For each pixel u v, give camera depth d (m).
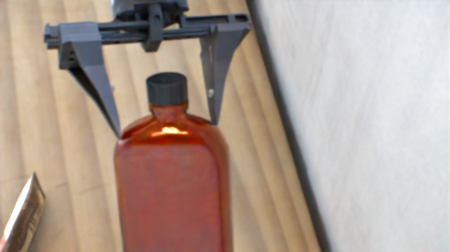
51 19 0.969
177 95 0.562
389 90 0.549
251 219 0.822
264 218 0.823
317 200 0.838
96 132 0.878
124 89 0.912
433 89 0.470
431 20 0.456
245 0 0.995
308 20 0.743
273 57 0.942
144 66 0.931
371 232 0.654
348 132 0.672
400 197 0.565
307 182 0.872
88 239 0.805
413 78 0.500
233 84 0.919
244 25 0.602
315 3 0.707
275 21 0.894
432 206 0.505
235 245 0.805
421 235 0.535
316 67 0.743
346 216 0.727
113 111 0.573
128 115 0.892
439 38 0.449
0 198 0.829
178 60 0.937
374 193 0.627
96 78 0.573
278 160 0.862
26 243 0.776
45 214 0.820
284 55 0.878
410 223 0.553
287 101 0.905
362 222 0.677
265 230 0.815
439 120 0.469
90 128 0.881
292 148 0.923
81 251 0.798
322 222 0.832
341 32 0.641
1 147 0.864
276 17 0.885
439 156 0.479
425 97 0.485
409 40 0.495
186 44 0.951
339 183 0.732
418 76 0.491
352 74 0.631
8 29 0.958
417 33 0.480
